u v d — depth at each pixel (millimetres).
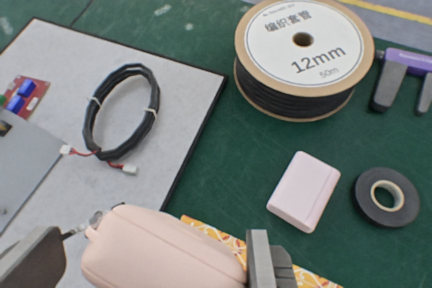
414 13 1714
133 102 527
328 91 443
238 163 478
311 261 410
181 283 86
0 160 463
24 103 529
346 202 444
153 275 87
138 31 618
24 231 432
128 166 458
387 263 405
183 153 479
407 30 1658
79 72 562
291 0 533
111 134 499
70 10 654
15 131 482
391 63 529
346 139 490
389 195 446
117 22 632
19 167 464
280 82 454
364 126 500
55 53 585
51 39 603
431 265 402
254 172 470
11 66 575
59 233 114
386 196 446
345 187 454
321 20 509
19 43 601
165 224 98
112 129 503
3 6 668
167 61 566
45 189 460
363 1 1774
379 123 501
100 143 492
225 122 513
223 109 525
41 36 608
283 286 86
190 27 618
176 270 88
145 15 638
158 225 96
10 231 433
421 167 464
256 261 91
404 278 396
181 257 90
